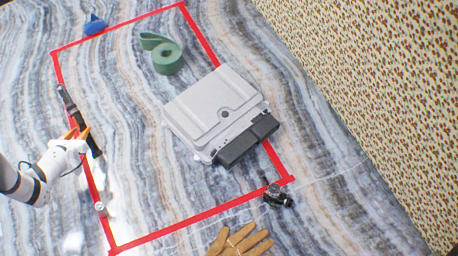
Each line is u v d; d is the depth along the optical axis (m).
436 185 1.118
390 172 1.338
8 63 1.801
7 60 1.812
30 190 1.069
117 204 1.406
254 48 1.737
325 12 1.338
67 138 1.393
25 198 1.067
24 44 1.858
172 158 1.489
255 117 1.489
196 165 1.469
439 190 1.111
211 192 1.412
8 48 1.855
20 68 1.776
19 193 1.020
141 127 1.565
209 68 1.694
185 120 1.457
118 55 1.766
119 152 1.514
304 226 1.329
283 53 1.714
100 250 1.322
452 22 0.839
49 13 1.961
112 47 1.795
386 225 1.309
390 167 1.327
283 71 1.664
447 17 0.848
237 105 1.488
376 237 1.291
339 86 1.450
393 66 1.114
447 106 0.963
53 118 1.614
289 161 1.455
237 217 1.360
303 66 1.659
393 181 1.339
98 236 1.348
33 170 1.181
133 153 1.508
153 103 1.620
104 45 1.805
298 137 1.503
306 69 1.645
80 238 1.346
